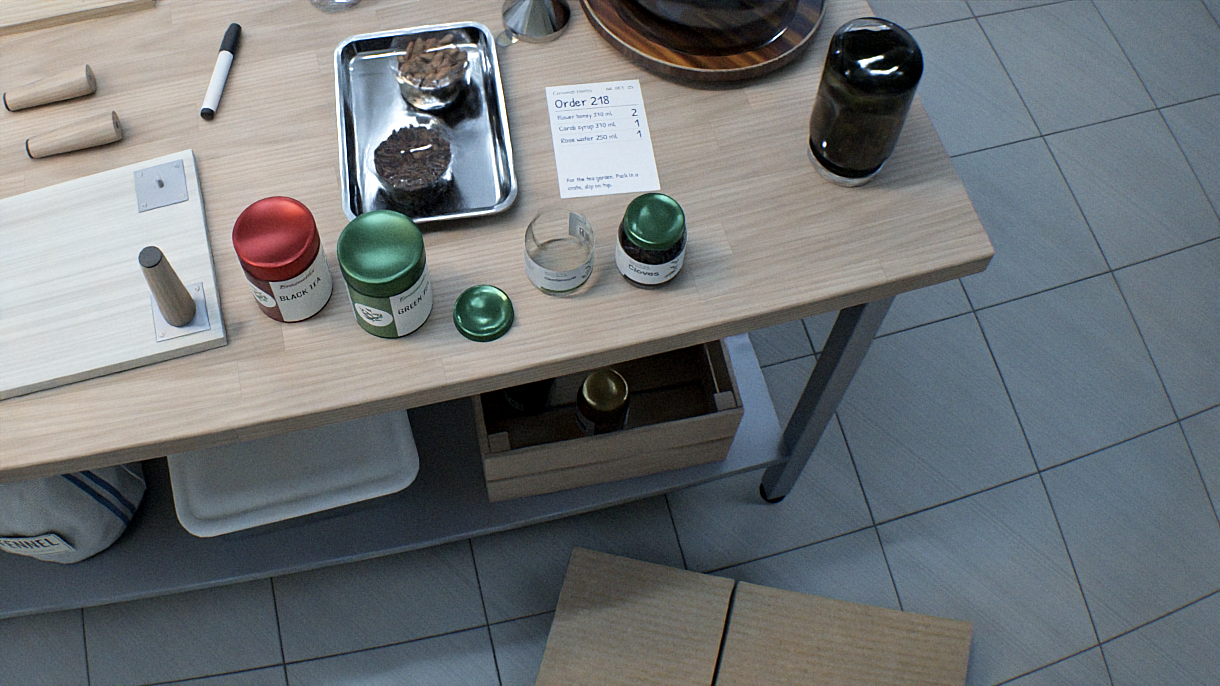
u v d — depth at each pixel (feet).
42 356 3.888
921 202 3.910
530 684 5.830
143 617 6.232
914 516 6.041
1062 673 5.410
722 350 5.313
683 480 5.595
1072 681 5.374
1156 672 5.295
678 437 5.265
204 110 4.389
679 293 3.832
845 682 5.302
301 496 5.319
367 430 5.461
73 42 4.734
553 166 4.154
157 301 3.777
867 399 6.456
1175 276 6.579
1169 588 5.536
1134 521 5.792
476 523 5.600
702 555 6.100
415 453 5.370
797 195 3.982
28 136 4.490
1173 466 5.920
